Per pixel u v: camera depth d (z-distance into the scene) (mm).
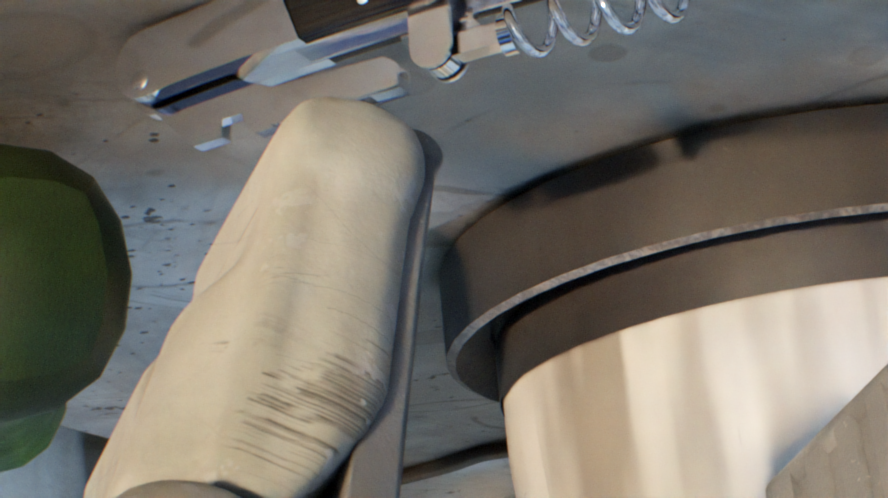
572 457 344
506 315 378
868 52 292
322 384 103
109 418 480
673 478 326
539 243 332
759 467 318
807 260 319
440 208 344
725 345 322
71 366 234
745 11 269
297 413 100
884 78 305
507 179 333
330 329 106
